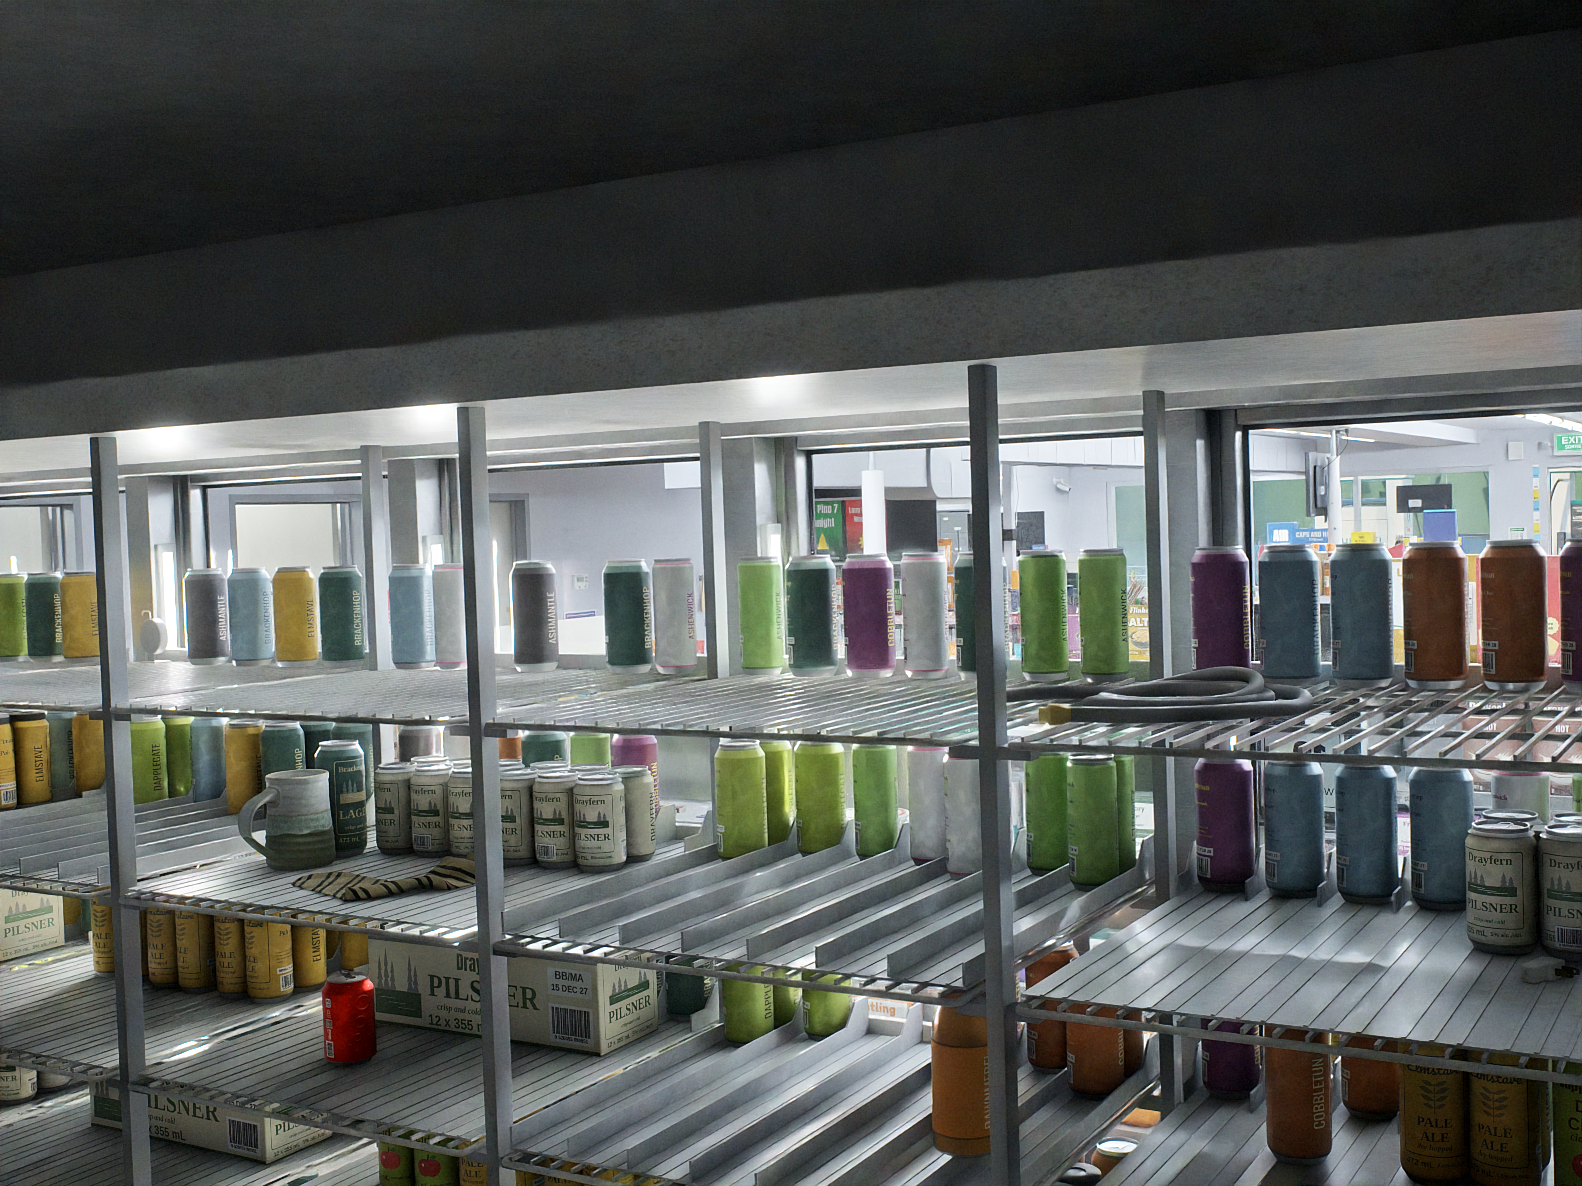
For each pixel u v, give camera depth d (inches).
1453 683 72.83
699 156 88.86
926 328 61.85
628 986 90.03
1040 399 83.08
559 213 97.40
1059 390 77.45
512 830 90.00
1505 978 63.02
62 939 116.44
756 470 93.88
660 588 92.92
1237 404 79.74
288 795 90.74
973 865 82.26
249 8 61.66
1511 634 71.11
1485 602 71.96
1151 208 80.12
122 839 88.52
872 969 67.23
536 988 89.85
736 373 65.98
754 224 90.97
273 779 90.90
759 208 90.77
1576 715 65.87
